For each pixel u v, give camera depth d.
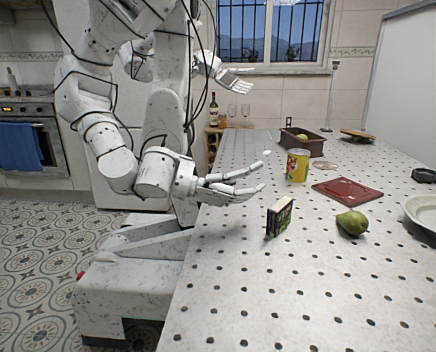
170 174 0.576
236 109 2.370
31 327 1.198
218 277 0.508
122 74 1.706
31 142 1.958
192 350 0.377
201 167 2.618
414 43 1.141
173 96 0.801
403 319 0.418
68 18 1.612
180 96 0.818
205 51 1.235
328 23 2.060
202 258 0.559
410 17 1.175
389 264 0.533
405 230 0.641
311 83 2.225
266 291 0.475
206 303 0.452
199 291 0.477
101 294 0.947
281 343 0.385
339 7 2.002
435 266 0.526
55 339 1.143
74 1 1.573
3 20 2.165
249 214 0.722
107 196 2.073
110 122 0.629
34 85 2.453
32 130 1.954
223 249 0.586
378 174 0.968
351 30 2.050
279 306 0.444
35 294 1.372
